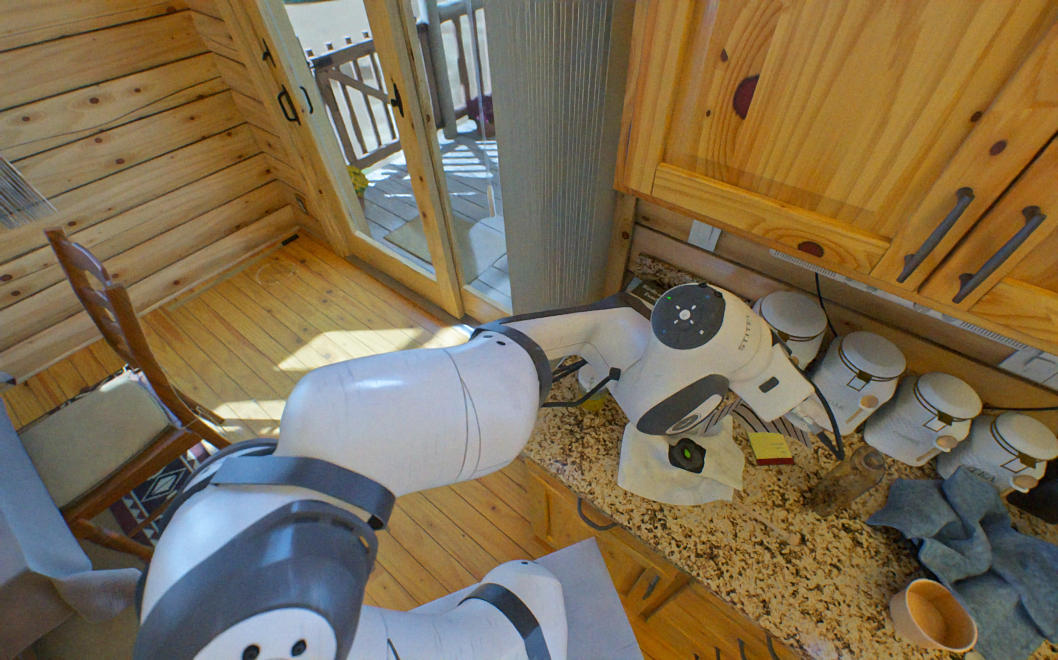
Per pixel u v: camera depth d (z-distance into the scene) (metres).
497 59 0.989
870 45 0.459
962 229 0.506
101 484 1.360
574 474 0.928
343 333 2.376
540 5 0.846
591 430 0.994
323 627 0.229
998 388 0.904
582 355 0.539
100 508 1.375
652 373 0.448
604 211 1.116
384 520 0.288
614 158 1.021
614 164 1.035
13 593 0.951
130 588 1.131
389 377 0.303
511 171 1.177
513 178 1.195
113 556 1.653
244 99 2.303
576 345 0.512
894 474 0.921
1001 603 0.733
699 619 1.047
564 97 0.940
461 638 0.395
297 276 2.682
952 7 0.409
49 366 2.246
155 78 2.081
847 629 0.746
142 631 0.213
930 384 0.842
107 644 1.475
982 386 0.918
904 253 0.557
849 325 1.019
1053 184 0.439
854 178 0.542
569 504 1.117
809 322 0.886
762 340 0.471
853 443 0.967
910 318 0.922
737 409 0.811
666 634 1.319
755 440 0.966
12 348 2.112
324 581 0.234
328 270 2.714
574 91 0.926
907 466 0.932
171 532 0.263
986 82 0.431
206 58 2.203
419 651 0.356
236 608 0.209
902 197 0.531
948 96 0.447
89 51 1.872
